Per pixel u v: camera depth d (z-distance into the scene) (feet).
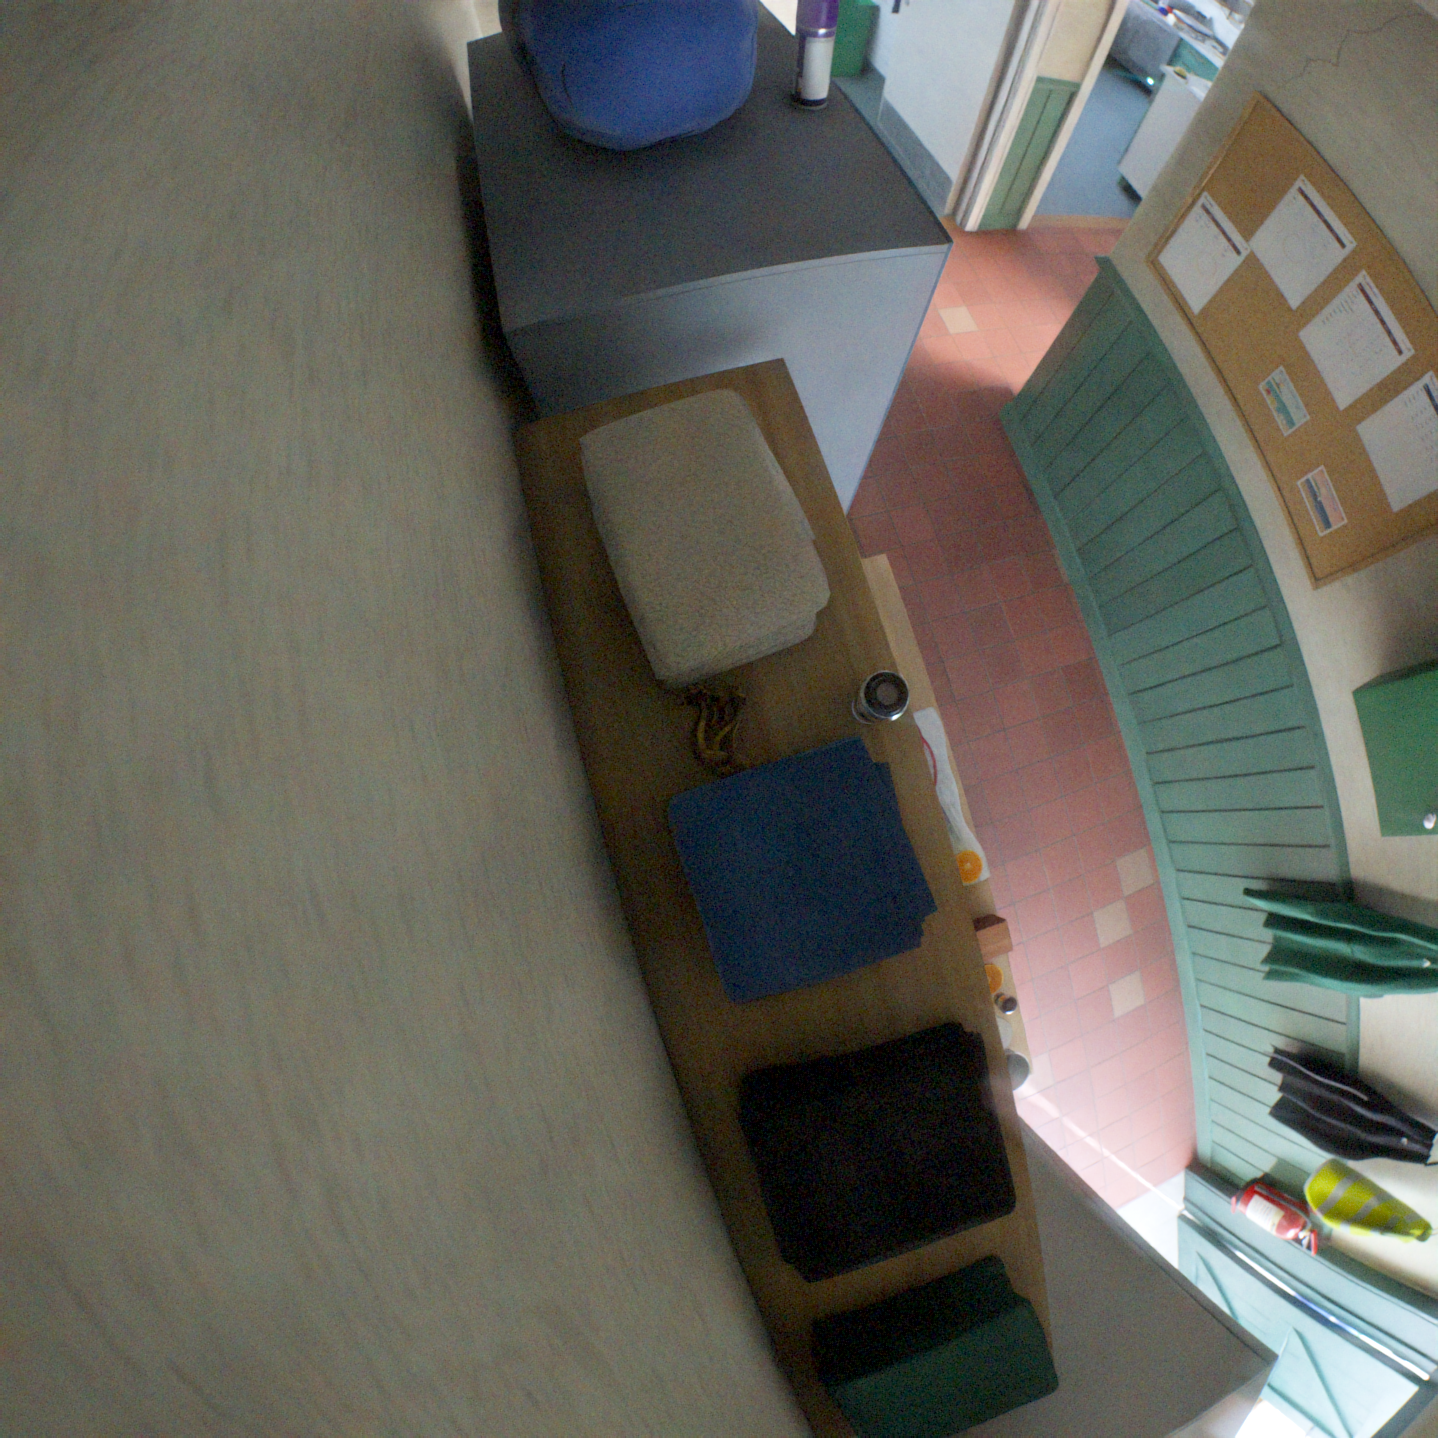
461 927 0.790
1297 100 1.909
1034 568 7.973
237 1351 0.174
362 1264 0.346
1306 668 4.411
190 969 0.329
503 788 1.138
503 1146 0.666
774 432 2.074
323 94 0.724
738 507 1.676
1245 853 5.652
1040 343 8.571
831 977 1.515
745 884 1.514
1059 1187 2.979
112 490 0.338
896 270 1.945
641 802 1.886
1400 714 3.067
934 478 8.172
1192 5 6.703
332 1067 0.439
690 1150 1.635
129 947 0.281
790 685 1.939
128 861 0.303
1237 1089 5.870
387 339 1.018
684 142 1.935
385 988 0.567
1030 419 7.683
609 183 1.896
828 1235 1.475
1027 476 8.154
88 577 0.309
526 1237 0.611
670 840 1.869
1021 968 7.173
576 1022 1.113
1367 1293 1.911
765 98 1.990
